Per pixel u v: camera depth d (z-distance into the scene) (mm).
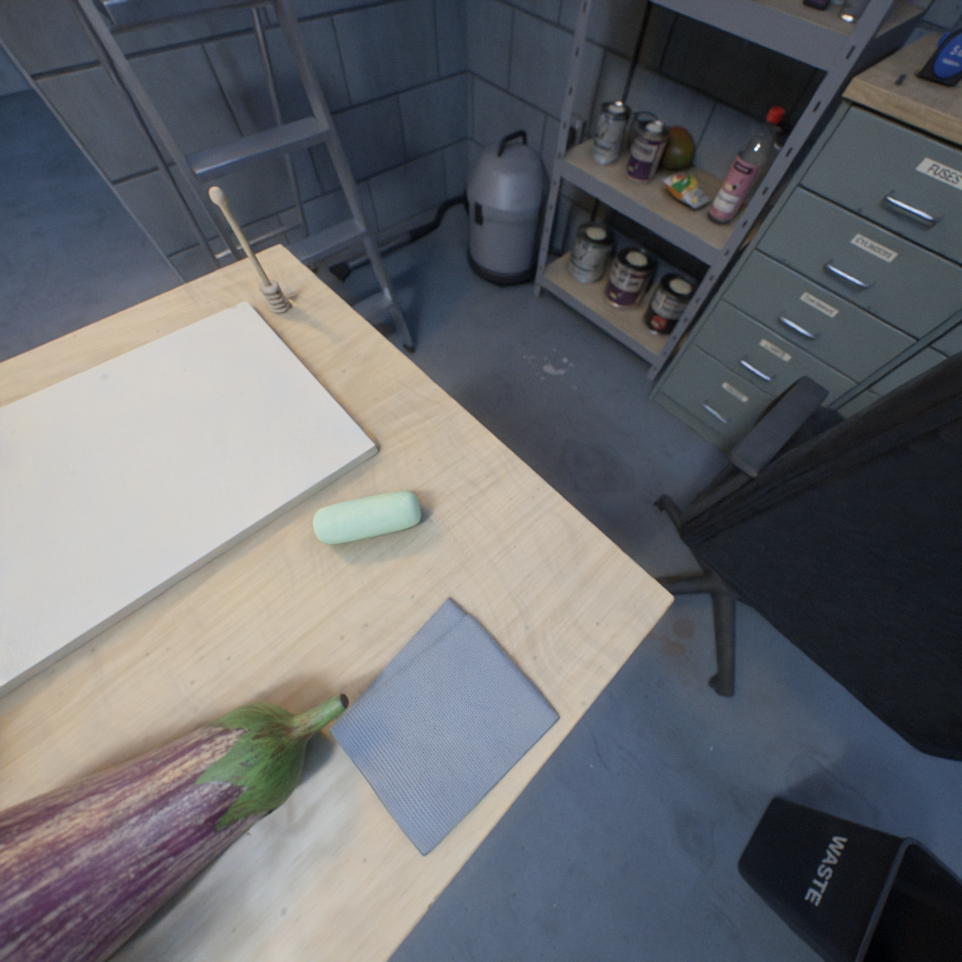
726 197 1060
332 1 1201
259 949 203
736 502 547
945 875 662
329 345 385
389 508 280
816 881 733
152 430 317
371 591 285
